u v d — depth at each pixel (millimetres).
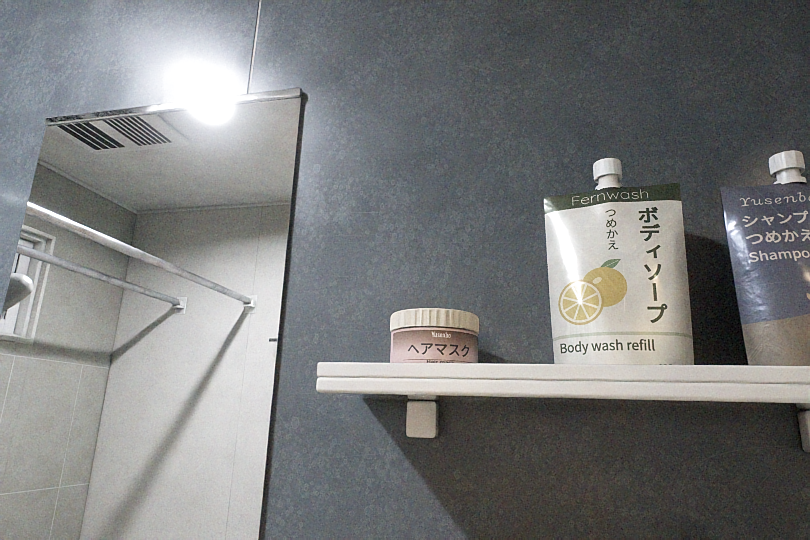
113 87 799
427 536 535
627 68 618
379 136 670
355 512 557
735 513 481
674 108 593
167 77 779
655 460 507
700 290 537
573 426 531
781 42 585
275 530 571
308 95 712
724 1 613
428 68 681
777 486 479
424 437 541
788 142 556
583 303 474
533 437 536
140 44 809
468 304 588
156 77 784
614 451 517
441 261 608
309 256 648
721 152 569
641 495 502
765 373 395
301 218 665
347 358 603
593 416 529
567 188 597
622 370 417
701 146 575
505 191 613
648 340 447
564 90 629
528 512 520
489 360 566
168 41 798
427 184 638
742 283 462
